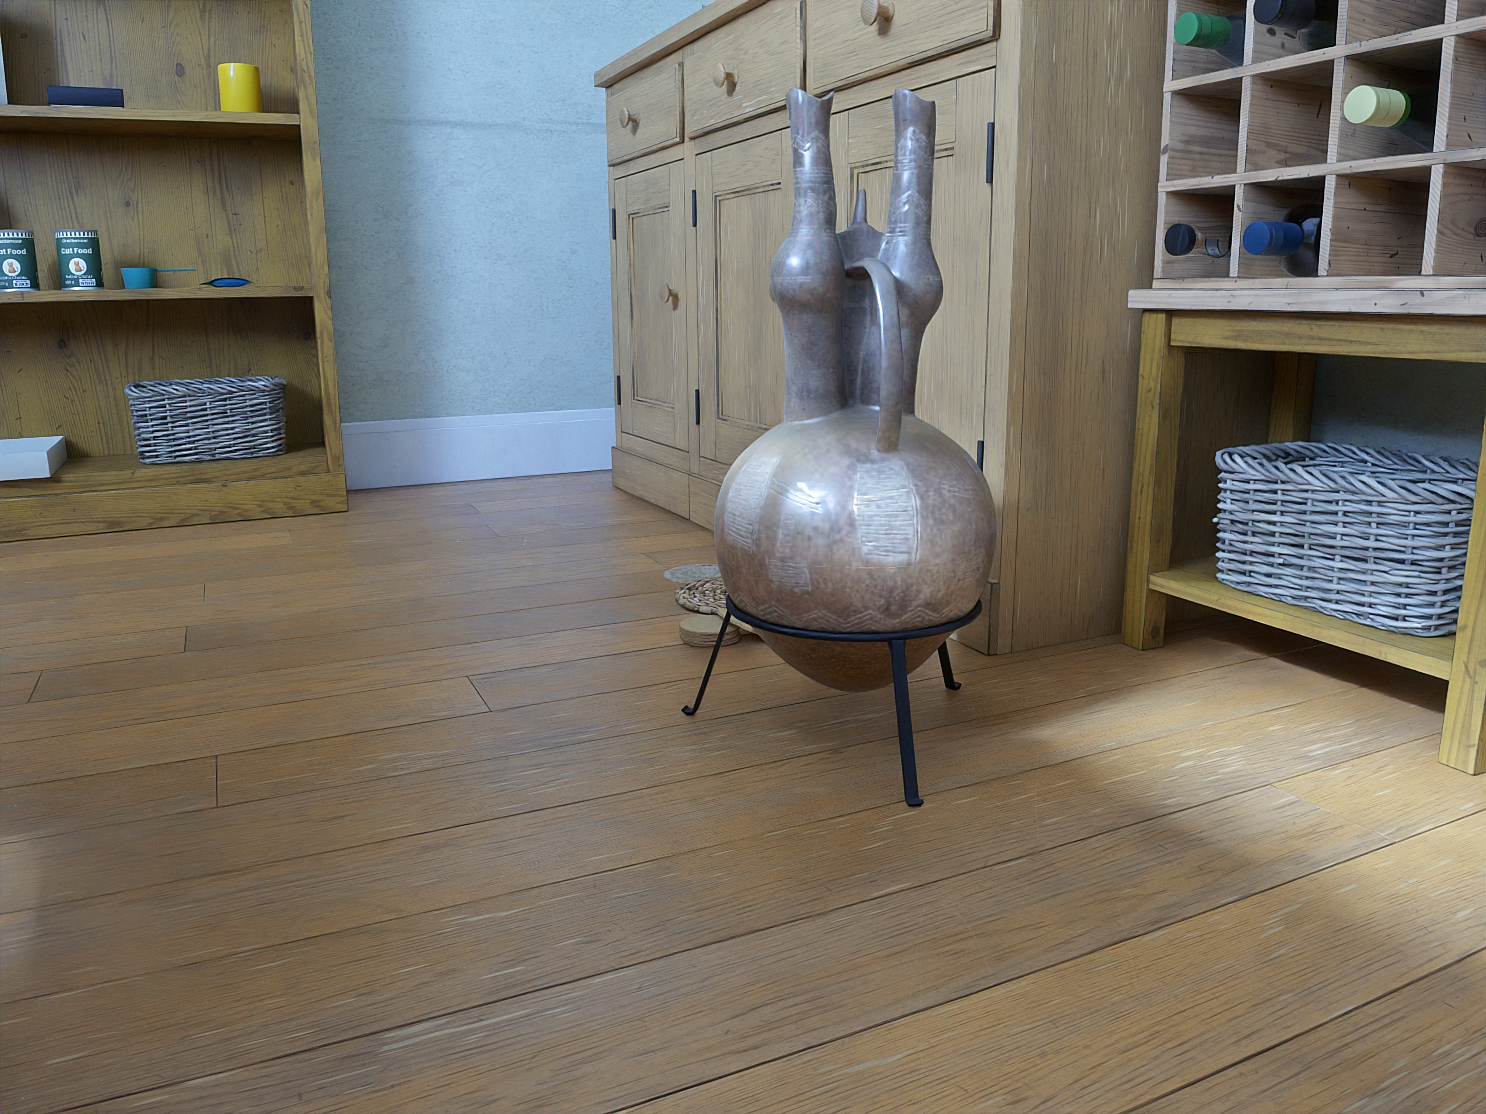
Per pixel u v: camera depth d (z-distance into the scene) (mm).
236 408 2108
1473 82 922
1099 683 1188
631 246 2259
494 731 1071
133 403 2043
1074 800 913
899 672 924
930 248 967
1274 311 1068
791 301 947
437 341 2486
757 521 932
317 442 2374
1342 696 1138
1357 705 1112
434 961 695
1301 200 1153
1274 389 1351
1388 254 1072
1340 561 1081
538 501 2289
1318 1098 562
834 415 968
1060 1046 609
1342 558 1076
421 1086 582
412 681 1214
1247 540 1172
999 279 1210
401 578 1665
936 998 655
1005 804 907
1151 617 1288
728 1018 639
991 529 963
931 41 1252
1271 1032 616
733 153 1776
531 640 1358
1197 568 1295
